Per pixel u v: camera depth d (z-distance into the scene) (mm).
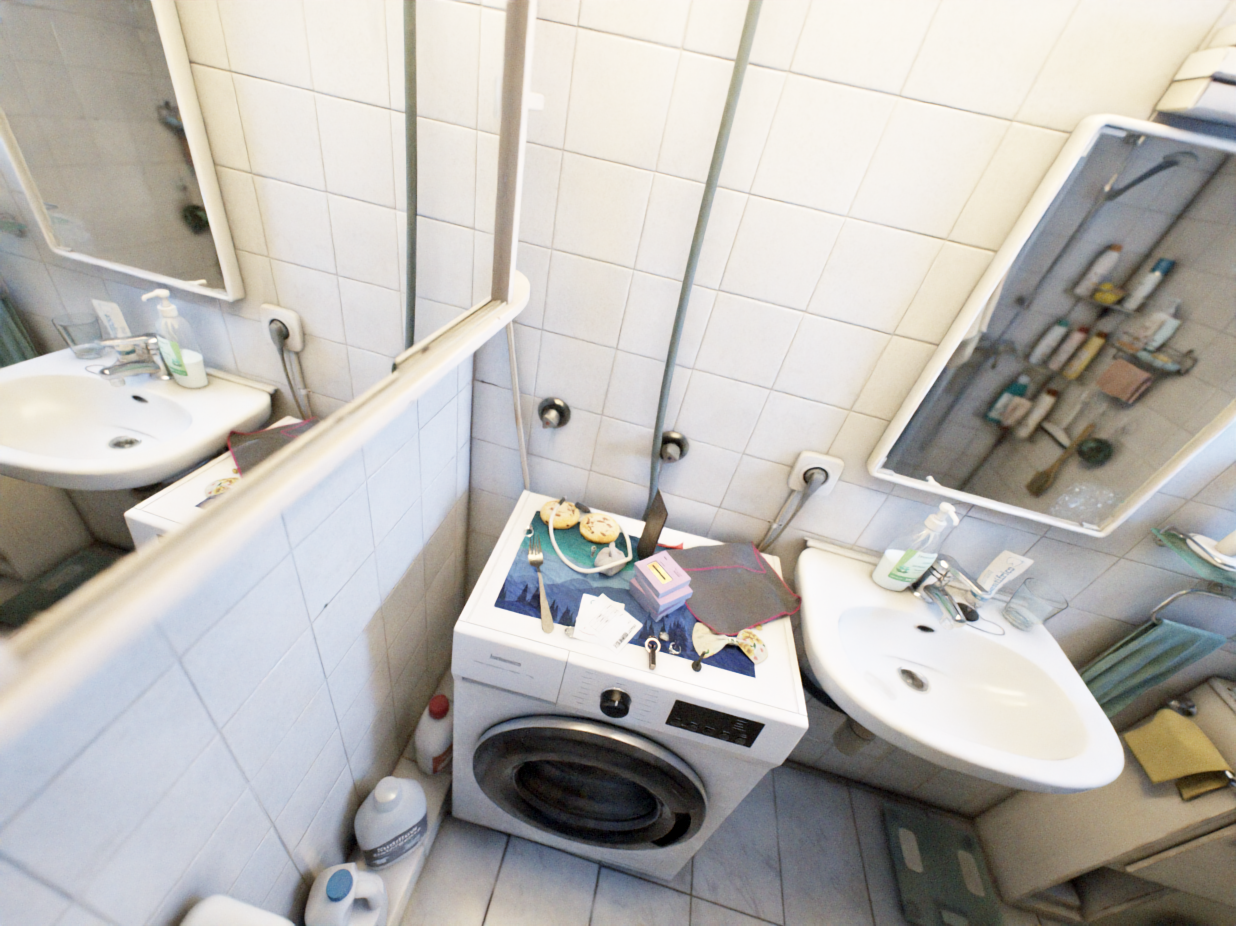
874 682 925
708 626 868
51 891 411
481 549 1321
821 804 1472
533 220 831
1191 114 583
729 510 1077
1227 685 1023
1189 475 830
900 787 1510
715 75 676
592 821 1059
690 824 933
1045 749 828
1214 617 966
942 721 885
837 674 807
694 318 863
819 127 683
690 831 946
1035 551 970
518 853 1242
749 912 1232
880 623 976
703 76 680
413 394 452
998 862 1396
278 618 610
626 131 734
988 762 731
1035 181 666
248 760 629
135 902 506
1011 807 1403
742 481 1027
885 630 981
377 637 916
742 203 753
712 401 943
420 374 469
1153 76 590
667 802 888
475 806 1195
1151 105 603
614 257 836
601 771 1223
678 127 718
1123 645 1018
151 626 436
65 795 400
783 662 853
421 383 462
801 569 1000
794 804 1458
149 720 461
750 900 1252
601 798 1127
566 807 1074
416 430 840
